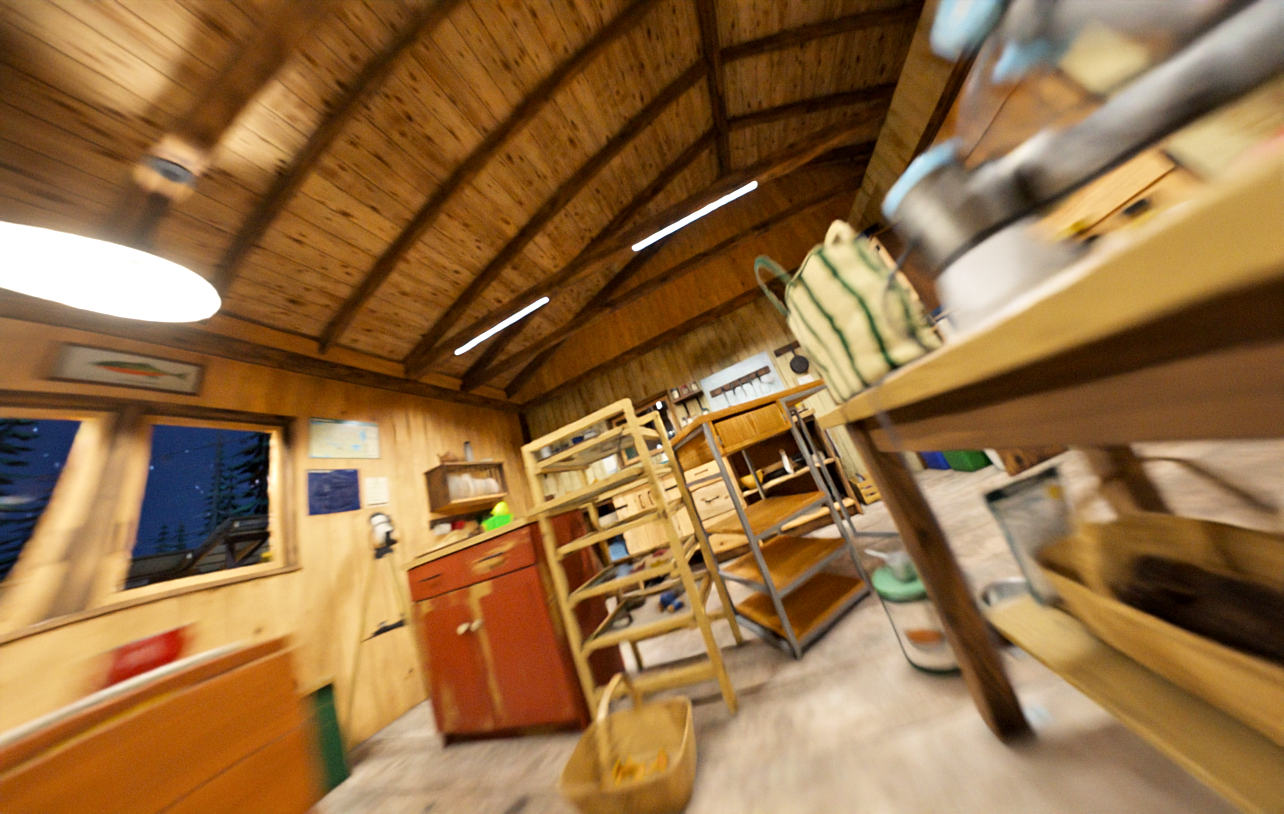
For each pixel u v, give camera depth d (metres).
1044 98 1.022
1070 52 0.841
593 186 2.555
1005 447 0.289
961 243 0.282
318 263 1.663
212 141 0.815
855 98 2.493
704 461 1.350
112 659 0.399
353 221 1.650
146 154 0.976
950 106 1.410
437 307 2.407
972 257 0.276
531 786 0.790
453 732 1.075
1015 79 1.072
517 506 3.083
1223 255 0.082
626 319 3.659
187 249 1.211
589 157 2.344
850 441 2.736
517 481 3.234
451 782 0.879
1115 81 0.166
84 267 0.647
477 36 1.424
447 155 1.742
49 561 0.838
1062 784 0.368
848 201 3.186
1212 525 0.329
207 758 0.284
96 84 0.854
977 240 0.271
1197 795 0.321
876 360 0.494
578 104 2.011
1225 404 0.120
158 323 1.177
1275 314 0.100
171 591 0.963
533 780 0.813
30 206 0.918
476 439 2.949
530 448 1.228
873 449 0.635
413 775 0.955
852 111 2.711
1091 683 0.328
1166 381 0.140
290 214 1.423
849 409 0.538
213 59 0.940
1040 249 0.238
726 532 1.316
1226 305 0.110
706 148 2.864
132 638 0.866
